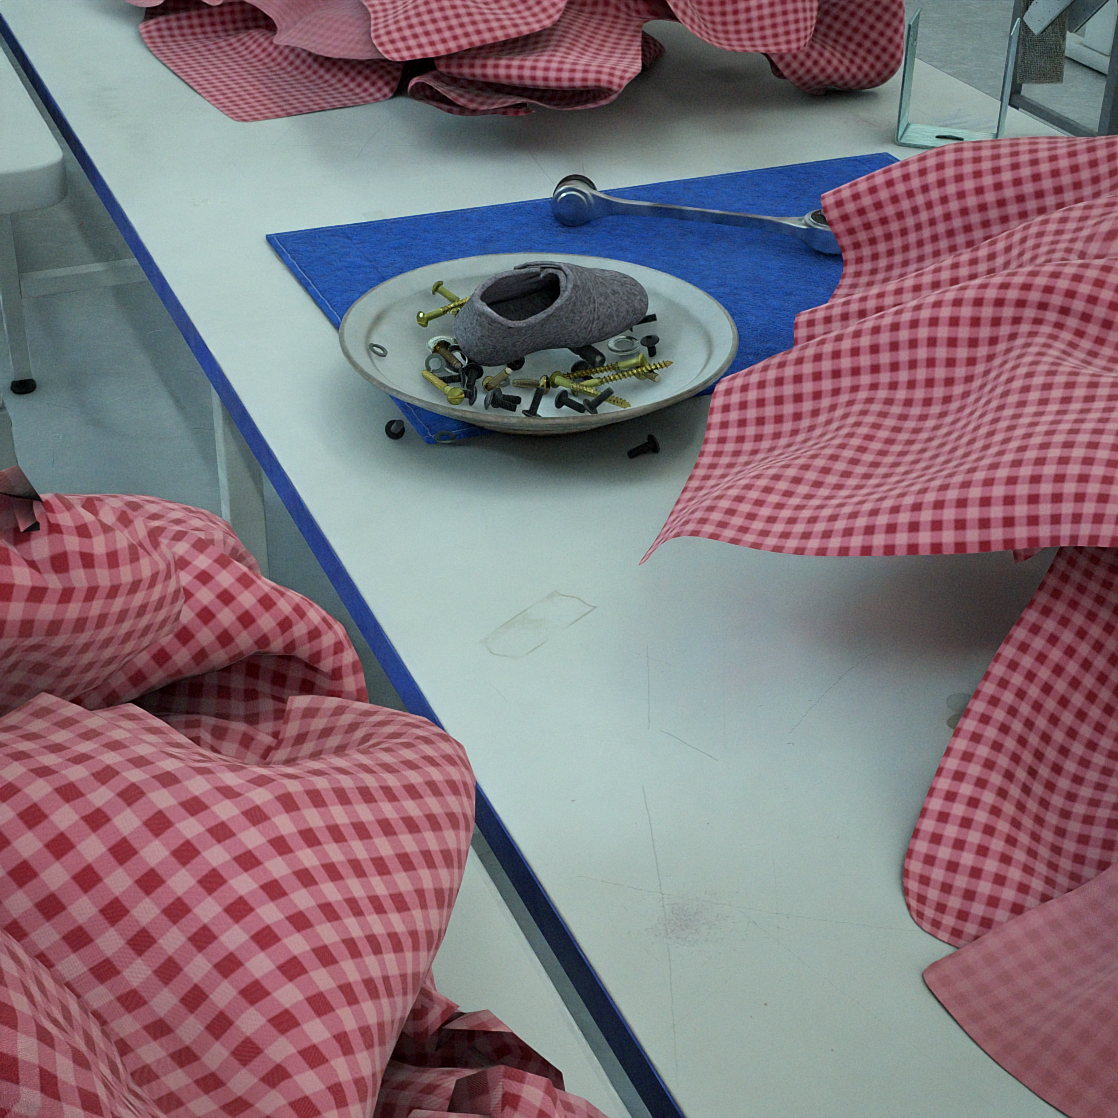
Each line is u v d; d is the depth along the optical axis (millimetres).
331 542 1174
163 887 509
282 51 1999
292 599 762
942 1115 787
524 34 1712
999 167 1213
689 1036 823
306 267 1532
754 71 2014
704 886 906
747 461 1105
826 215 1267
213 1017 482
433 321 1390
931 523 955
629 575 1146
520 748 997
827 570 1154
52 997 423
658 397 1283
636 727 1014
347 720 664
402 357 1340
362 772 578
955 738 948
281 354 1402
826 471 1035
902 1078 804
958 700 1040
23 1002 394
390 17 1723
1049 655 972
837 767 987
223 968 491
